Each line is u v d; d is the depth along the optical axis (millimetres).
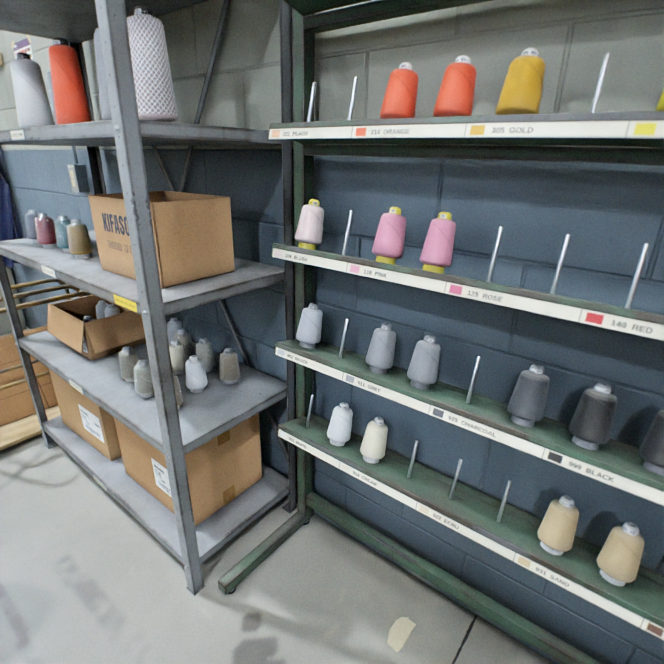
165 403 988
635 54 648
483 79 792
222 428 1163
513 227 838
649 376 766
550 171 769
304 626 1164
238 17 1100
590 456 700
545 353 871
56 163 2023
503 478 1017
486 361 957
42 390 2041
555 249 802
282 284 1294
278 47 1052
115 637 1121
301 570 1326
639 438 806
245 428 1394
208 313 1587
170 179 1490
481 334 945
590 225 755
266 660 1080
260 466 1510
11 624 1140
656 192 683
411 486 999
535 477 965
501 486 1027
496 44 761
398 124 731
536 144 700
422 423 1120
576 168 743
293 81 972
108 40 708
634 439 812
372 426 1063
